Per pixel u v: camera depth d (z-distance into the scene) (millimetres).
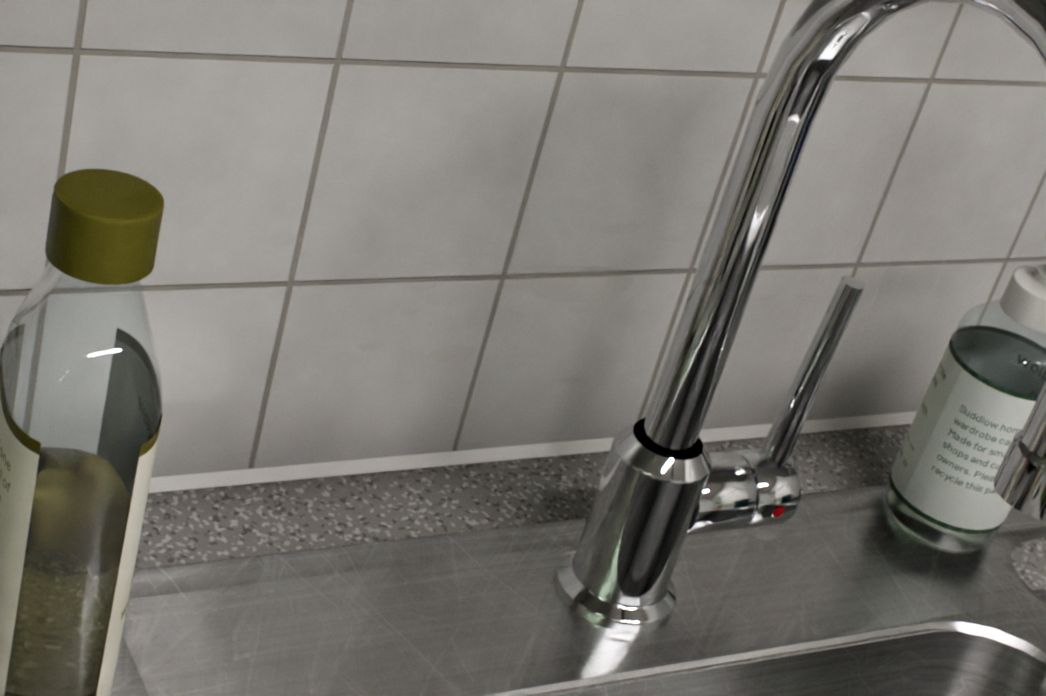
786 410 762
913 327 935
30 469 543
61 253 530
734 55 776
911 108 843
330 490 796
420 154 731
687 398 717
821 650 787
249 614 710
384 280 759
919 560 860
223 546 745
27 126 646
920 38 820
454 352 801
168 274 709
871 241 883
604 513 746
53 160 659
